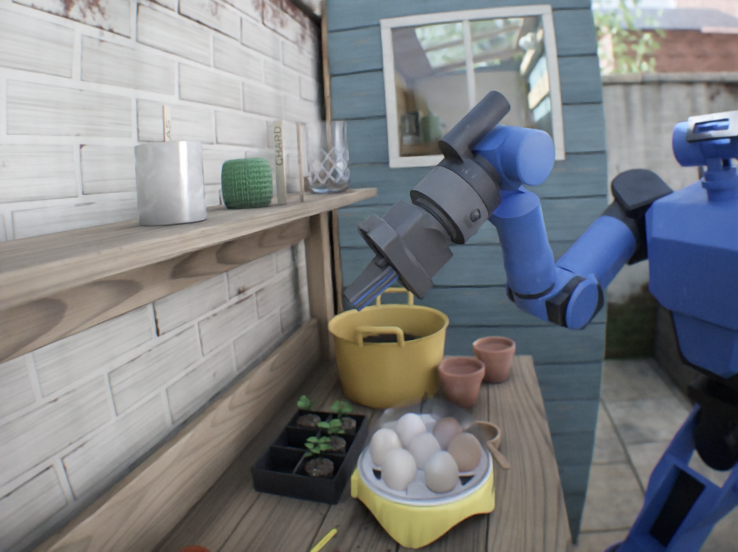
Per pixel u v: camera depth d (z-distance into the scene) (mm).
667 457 628
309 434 744
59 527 410
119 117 598
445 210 491
